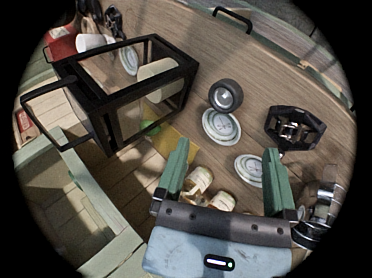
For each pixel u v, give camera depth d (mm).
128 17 361
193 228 99
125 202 596
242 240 91
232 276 76
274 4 707
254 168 341
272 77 221
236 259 83
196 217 104
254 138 308
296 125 215
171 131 528
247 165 352
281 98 229
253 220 99
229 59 253
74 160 346
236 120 288
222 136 354
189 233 97
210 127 363
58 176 503
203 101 350
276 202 116
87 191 315
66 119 744
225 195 466
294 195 308
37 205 475
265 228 94
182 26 277
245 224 98
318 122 201
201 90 336
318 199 178
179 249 89
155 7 290
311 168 250
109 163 674
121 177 648
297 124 215
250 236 92
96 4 387
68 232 487
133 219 568
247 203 451
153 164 711
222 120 330
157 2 279
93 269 236
